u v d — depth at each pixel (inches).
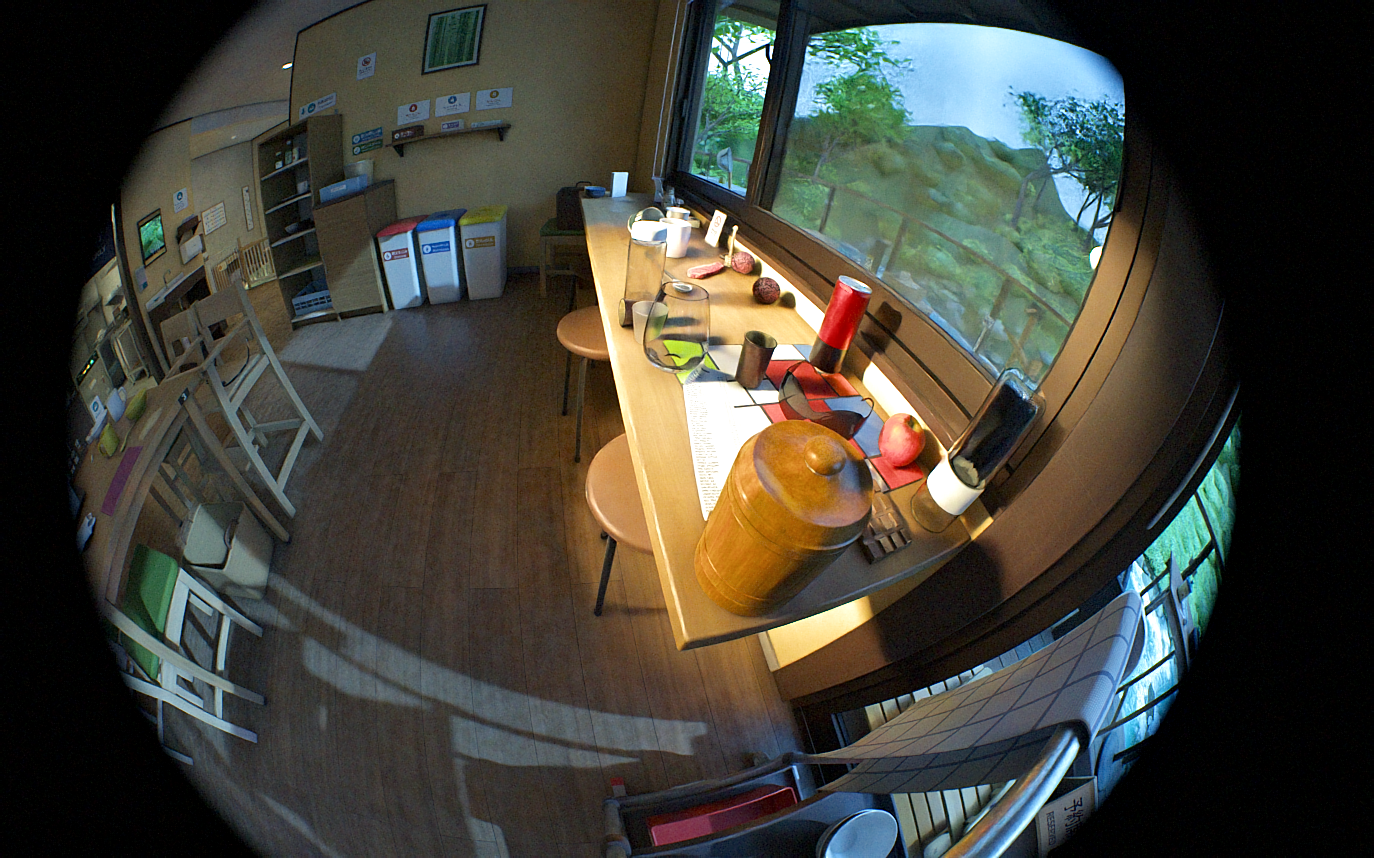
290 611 27.07
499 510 45.11
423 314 79.34
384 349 67.57
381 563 36.17
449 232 71.31
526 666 31.72
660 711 30.03
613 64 61.64
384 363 64.05
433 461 48.91
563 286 94.74
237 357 60.68
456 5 36.14
